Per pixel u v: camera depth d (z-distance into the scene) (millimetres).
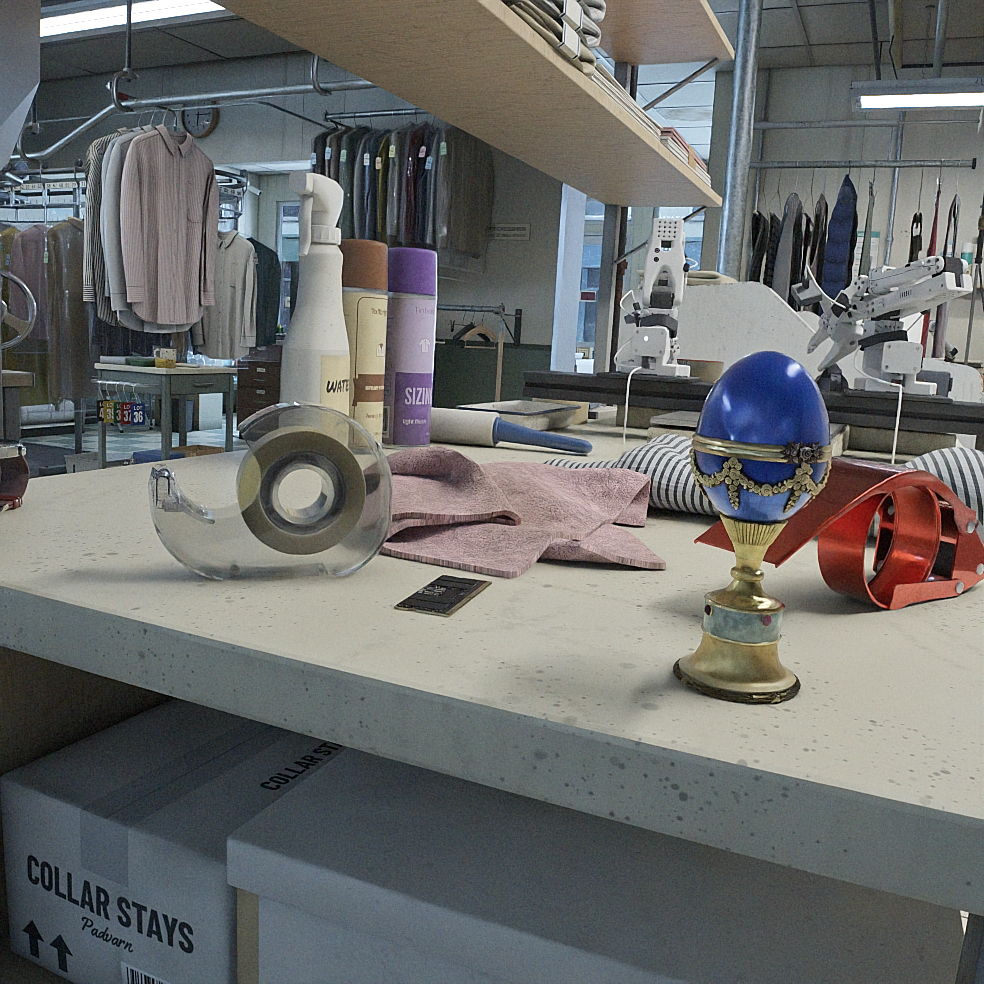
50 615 439
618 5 1583
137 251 3383
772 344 1982
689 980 414
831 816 293
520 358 5352
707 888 488
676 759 313
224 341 5372
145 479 777
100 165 3410
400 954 478
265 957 516
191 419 8567
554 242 5175
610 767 324
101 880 654
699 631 446
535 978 443
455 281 5465
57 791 678
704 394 1296
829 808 293
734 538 368
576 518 643
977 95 4211
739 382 349
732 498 350
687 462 759
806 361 1957
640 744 319
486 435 1135
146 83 6269
